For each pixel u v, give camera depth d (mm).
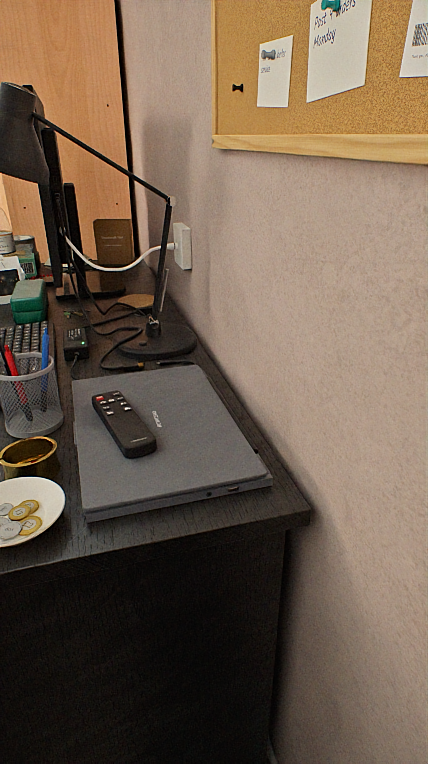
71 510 552
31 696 595
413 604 416
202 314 1024
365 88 368
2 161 724
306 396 572
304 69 453
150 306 1205
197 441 635
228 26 627
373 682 505
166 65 1044
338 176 442
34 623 542
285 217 564
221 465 589
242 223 709
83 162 1700
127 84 1632
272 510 549
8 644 546
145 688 649
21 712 604
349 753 587
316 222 494
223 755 783
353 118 388
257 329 706
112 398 703
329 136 417
